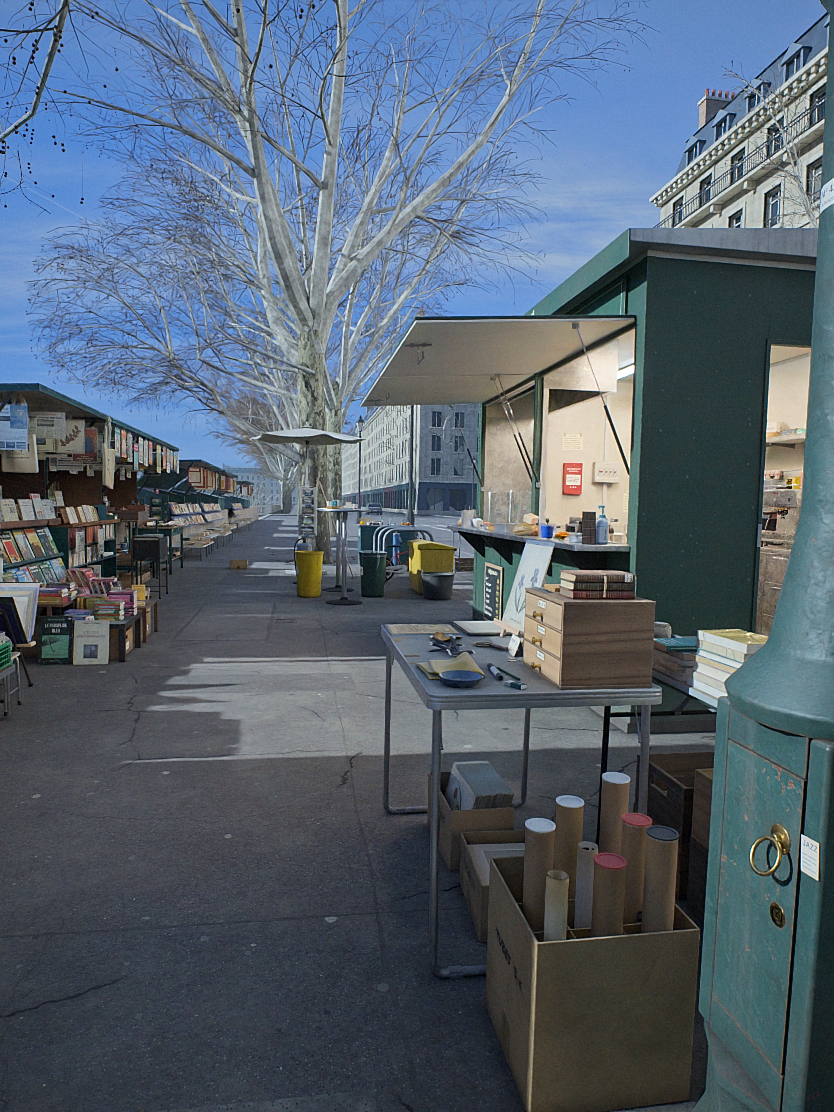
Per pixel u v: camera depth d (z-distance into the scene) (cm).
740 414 367.7
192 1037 154.1
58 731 357.0
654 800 228.0
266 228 1238.5
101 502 898.1
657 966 135.9
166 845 241.2
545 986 132.6
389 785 297.4
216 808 271.5
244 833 251.4
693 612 372.5
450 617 749.4
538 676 188.8
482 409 670.3
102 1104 135.8
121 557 925.1
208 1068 145.6
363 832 254.0
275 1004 165.2
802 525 105.9
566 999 133.5
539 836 144.7
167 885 215.9
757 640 166.3
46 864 226.3
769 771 104.4
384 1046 152.8
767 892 104.4
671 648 189.1
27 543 631.3
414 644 229.0
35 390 502.6
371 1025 159.1
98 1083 140.9
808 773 96.5
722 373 364.4
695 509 368.0
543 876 145.4
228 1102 137.3
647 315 355.1
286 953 184.3
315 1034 155.9
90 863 227.8
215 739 350.6
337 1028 157.9
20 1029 154.8
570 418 691.4
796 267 366.2
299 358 1370.3
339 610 783.6
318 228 1302.8
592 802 283.7
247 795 284.2
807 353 559.1
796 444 573.3
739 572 374.7
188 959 180.9
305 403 1366.7
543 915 146.1
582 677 175.6
